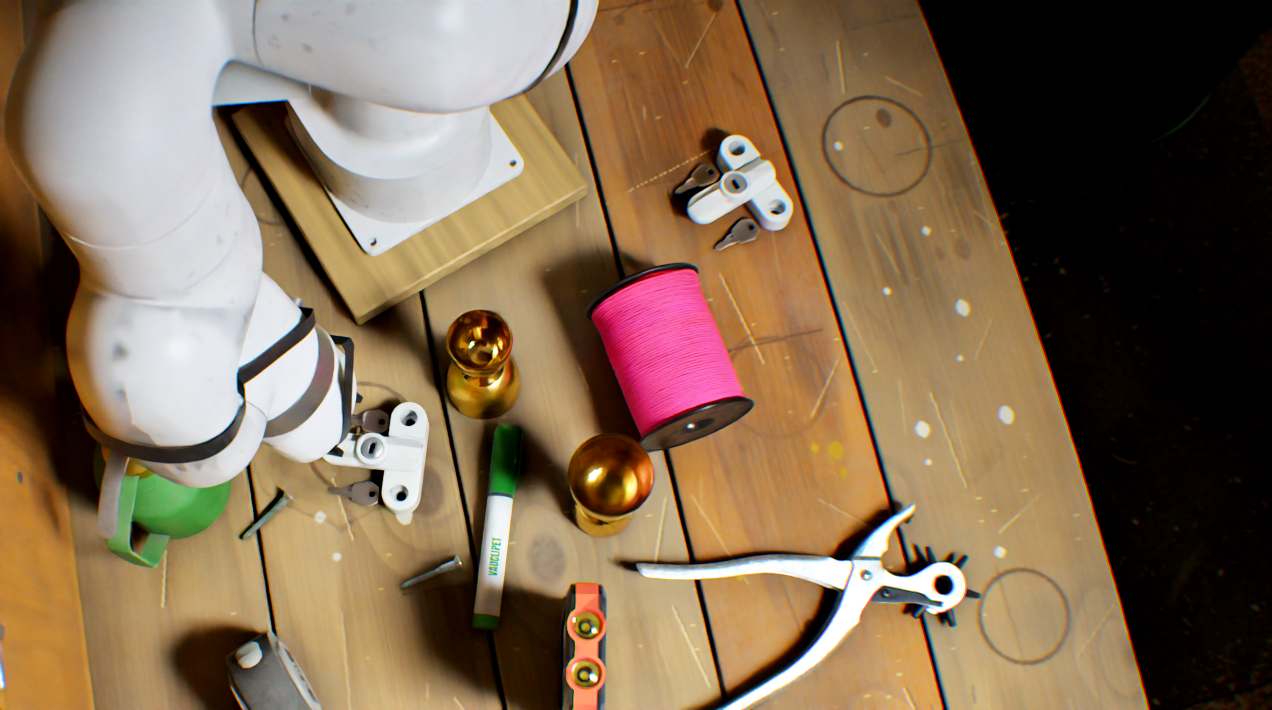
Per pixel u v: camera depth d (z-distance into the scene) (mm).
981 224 903
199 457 636
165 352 582
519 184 926
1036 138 1835
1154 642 1654
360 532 887
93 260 549
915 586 823
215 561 892
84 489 915
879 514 856
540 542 874
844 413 877
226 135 981
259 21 496
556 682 847
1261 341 1750
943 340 884
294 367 725
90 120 477
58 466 901
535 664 852
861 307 896
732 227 921
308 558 886
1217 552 1677
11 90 493
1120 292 1792
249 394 690
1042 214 1836
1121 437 1735
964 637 828
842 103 940
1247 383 1736
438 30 480
